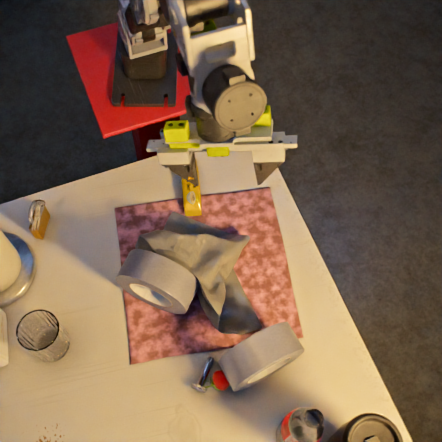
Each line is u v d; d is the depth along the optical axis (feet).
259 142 2.533
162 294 3.065
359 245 6.224
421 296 6.002
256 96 2.119
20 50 7.205
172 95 3.892
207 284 3.237
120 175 3.739
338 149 6.719
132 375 3.218
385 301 5.971
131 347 3.274
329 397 3.194
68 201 3.653
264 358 2.855
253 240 3.565
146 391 3.184
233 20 2.231
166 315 3.356
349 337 3.336
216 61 2.158
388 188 6.521
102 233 3.568
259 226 3.605
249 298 3.410
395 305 5.955
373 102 7.007
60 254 3.504
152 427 3.107
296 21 7.510
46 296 3.393
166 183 3.723
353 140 6.775
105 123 3.826
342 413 3.161
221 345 3.291
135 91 3.899
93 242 3.542
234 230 3.589
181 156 2.621
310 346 3.309
